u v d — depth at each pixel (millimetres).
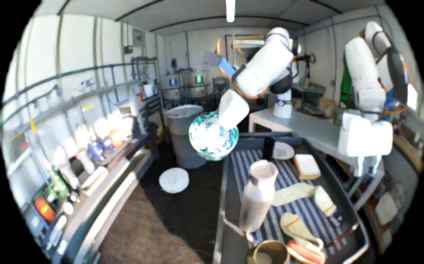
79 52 883
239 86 346
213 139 385
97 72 1286
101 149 1037
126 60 1898
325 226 215
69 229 295
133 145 1438
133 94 1393
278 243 183
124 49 1730
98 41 1153
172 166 1744
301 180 417
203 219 1013
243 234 278
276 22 2289
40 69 343
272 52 277
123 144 1378
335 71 1581
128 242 686
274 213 321
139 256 587
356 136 144
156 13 1629
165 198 1238
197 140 386
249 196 219
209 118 424
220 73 3469
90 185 763
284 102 921
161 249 701
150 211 1063
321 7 1000
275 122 889
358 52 128
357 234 111
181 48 3263
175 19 2103
